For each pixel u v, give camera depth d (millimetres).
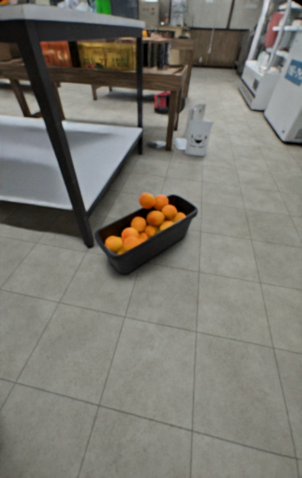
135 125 2449
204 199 1394
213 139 2192
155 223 919
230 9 5674
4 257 1005
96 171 1159
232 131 2393
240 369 694
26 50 483
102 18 750
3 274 936
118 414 605
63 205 931
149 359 709
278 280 950
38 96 554
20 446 554
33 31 472
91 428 582
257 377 678
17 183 1054
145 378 669
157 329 782
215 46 6292
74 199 819
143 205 941
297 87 1997
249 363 707
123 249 893
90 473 524
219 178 1602
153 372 682
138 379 667
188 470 531
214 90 4104
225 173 1663
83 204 873
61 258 1010
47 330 768
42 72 519
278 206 1363
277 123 2316
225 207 1337
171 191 1452
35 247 1056
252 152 1979
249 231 1181
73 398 628
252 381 670
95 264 990
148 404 623
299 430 590
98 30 755
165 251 1059
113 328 780
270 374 685
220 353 727
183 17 5256
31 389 642
